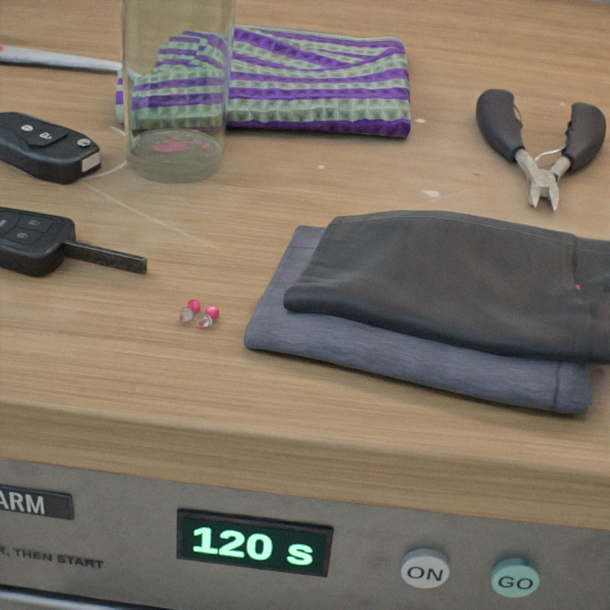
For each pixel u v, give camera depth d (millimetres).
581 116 673
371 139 664
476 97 731
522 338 462
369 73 680
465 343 467
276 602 549
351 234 545
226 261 539
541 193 615
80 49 745
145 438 445
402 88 667
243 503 510
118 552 538
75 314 492
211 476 454
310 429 442
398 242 526
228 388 459
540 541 509
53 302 498
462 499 449
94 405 442
